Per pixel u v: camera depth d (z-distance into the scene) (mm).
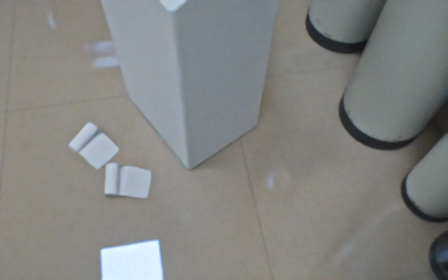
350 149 1122
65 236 993
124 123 1148
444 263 921
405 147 1128
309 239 1001
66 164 1084
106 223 1010
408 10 784
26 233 995
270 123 1157
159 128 1092
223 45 766
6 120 1146
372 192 1063
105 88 1204
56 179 1064
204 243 991
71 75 1224
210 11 668
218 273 958
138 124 1147
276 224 1017
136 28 799
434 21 754
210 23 695
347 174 1086
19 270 953
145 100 1052
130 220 1015
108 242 988
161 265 964
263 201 1045
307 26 1313
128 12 786
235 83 899
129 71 1025
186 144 968
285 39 1309
